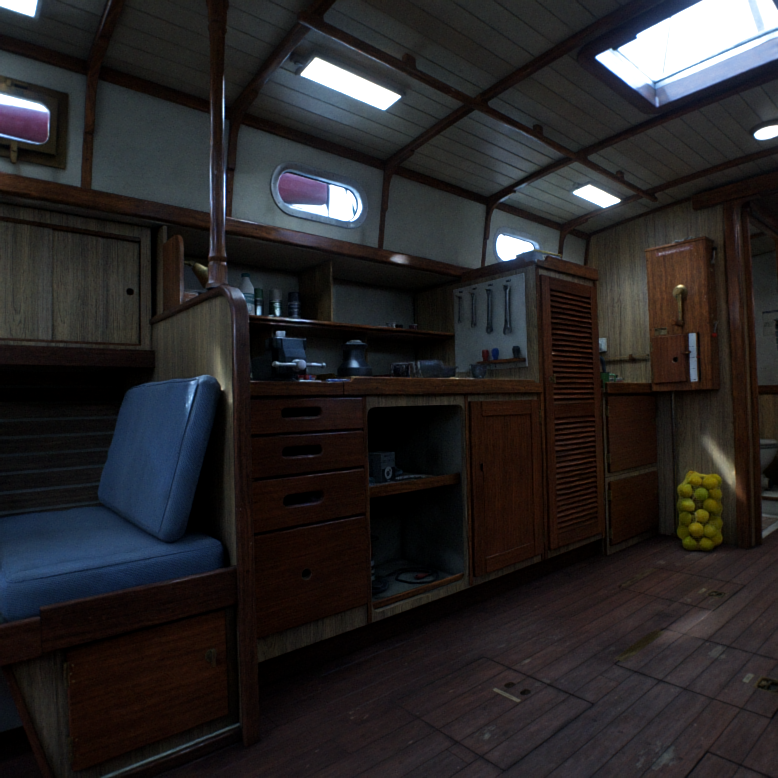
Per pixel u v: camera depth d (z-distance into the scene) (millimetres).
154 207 1728
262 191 1984
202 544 1258
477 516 2027
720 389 2825
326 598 1580
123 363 1701
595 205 2981
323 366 1529
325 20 1501
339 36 1494
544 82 1847
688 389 2832
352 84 1776
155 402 1467
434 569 2121
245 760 1182
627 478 2817
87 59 1541
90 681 1058
